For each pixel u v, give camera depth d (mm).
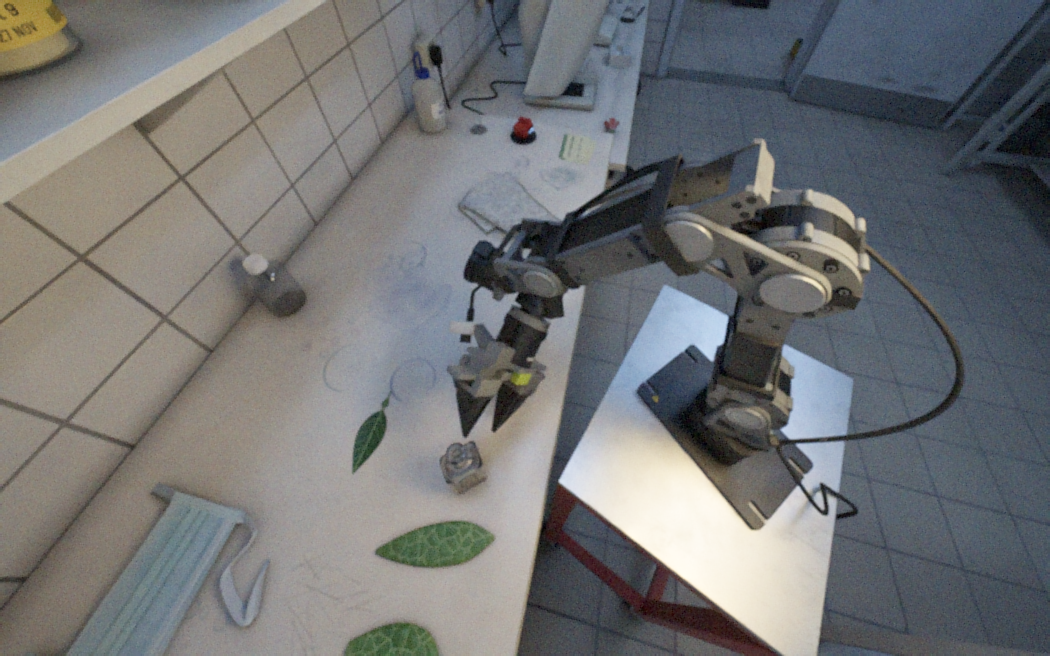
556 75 1313
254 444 589
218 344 695
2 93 299
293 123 767
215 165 631
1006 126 2326
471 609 475
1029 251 1996
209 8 411
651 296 1803
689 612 703
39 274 452
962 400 1511
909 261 1947
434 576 494
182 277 612
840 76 2700
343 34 856
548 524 905
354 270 798
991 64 2556
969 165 2419
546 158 1038
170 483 556
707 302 1785
